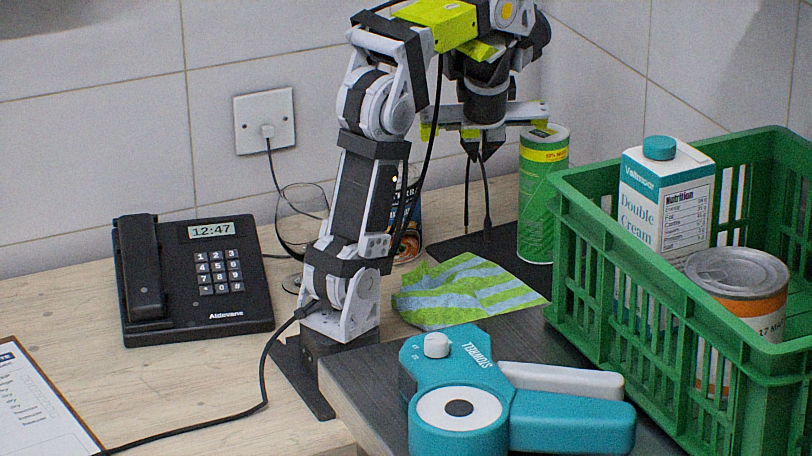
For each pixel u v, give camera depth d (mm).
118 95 2178
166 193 2268
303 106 2299
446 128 2075
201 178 2280
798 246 1859
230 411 1915
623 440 1543
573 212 1691
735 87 1974
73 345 2050
